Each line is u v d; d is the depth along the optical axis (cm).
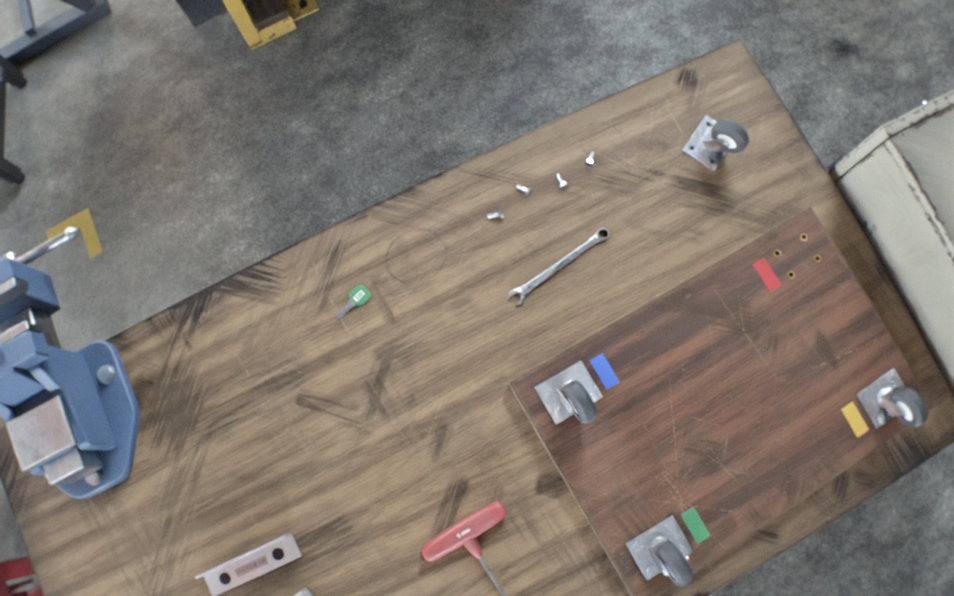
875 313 87.6
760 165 94.0
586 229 92.6
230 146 187.2
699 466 84.3
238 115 189.0
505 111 187.7
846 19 192.6
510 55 191.0
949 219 78.3
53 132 189.6
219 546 85.4
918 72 189.1
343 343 90.2
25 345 73.4
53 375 78.0
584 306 90.6
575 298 90.8
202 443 87.9
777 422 85.2
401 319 90.7
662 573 81.9
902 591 161.3
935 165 79.7
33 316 83.0
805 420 85.1
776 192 93.3
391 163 185.3
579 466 84.6
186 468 87.3
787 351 86.9
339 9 195.0
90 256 181.8
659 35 191.7
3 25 198.0
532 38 191.9
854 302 87.9
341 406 88.6
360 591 84.1
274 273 92.1
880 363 86.3
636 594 81.5
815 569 163.2
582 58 190.5
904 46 190.9
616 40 191.5
